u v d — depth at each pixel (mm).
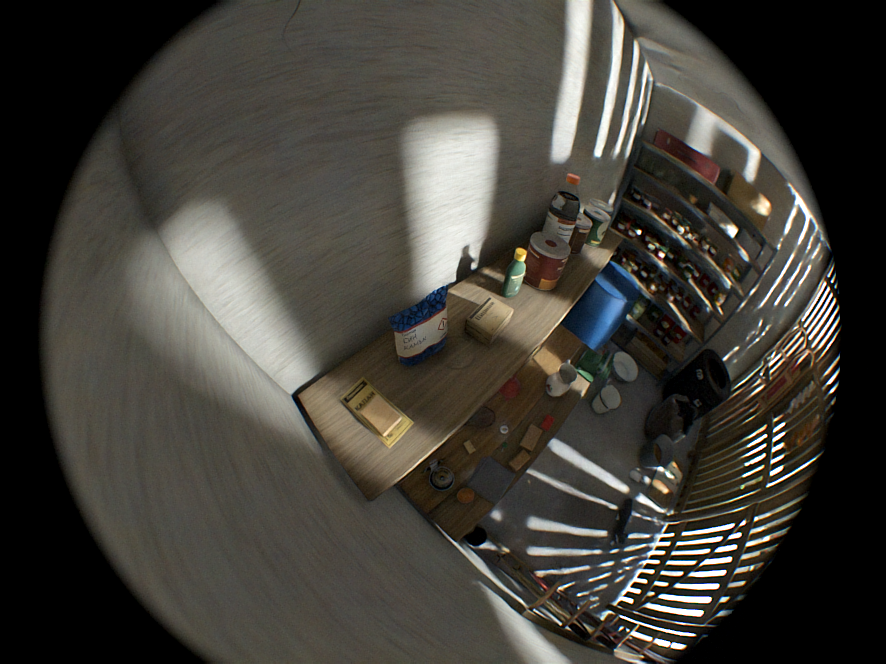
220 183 156
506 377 454
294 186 225
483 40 192
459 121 307
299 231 269
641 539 1139
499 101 314
